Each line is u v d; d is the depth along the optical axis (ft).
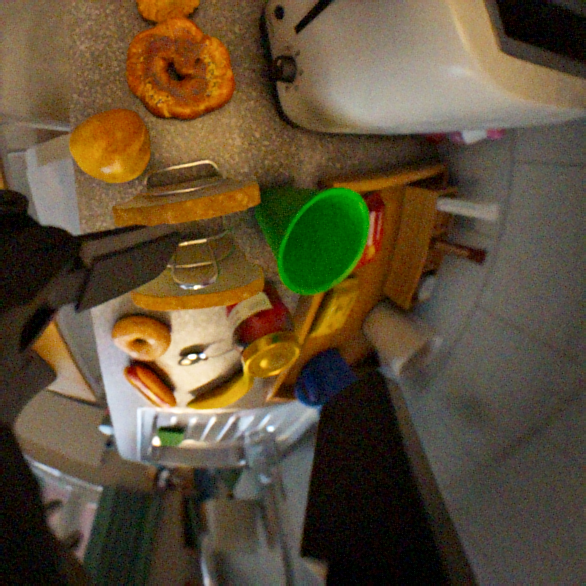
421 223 0.273
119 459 2.227
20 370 1.376
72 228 3.309
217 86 0.584
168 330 0.735
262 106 0.633
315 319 0.517
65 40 4.078
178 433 0.724
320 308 0.516
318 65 0.331
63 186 3.311
